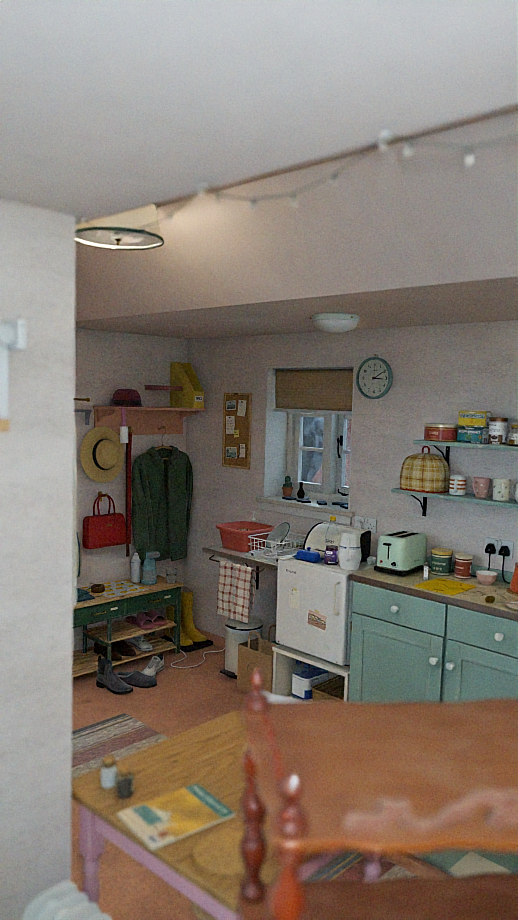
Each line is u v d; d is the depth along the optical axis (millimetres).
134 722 3930
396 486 4085
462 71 914
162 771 1962
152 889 2611
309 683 4118
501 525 3653
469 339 3739
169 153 1254
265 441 4793
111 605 4582
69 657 1793
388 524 4132
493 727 1258
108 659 4603
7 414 1589
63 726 1796
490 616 3187
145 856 1732
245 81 961
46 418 1700
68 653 1790
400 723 1264
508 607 3184
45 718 1758
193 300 3416
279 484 4923
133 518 4993
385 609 3578
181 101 1032
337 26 813
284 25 814
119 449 4896
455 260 2425
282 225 2708
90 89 1000
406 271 2578
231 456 5012
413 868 2770
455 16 785
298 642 3989
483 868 2778
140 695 4295
